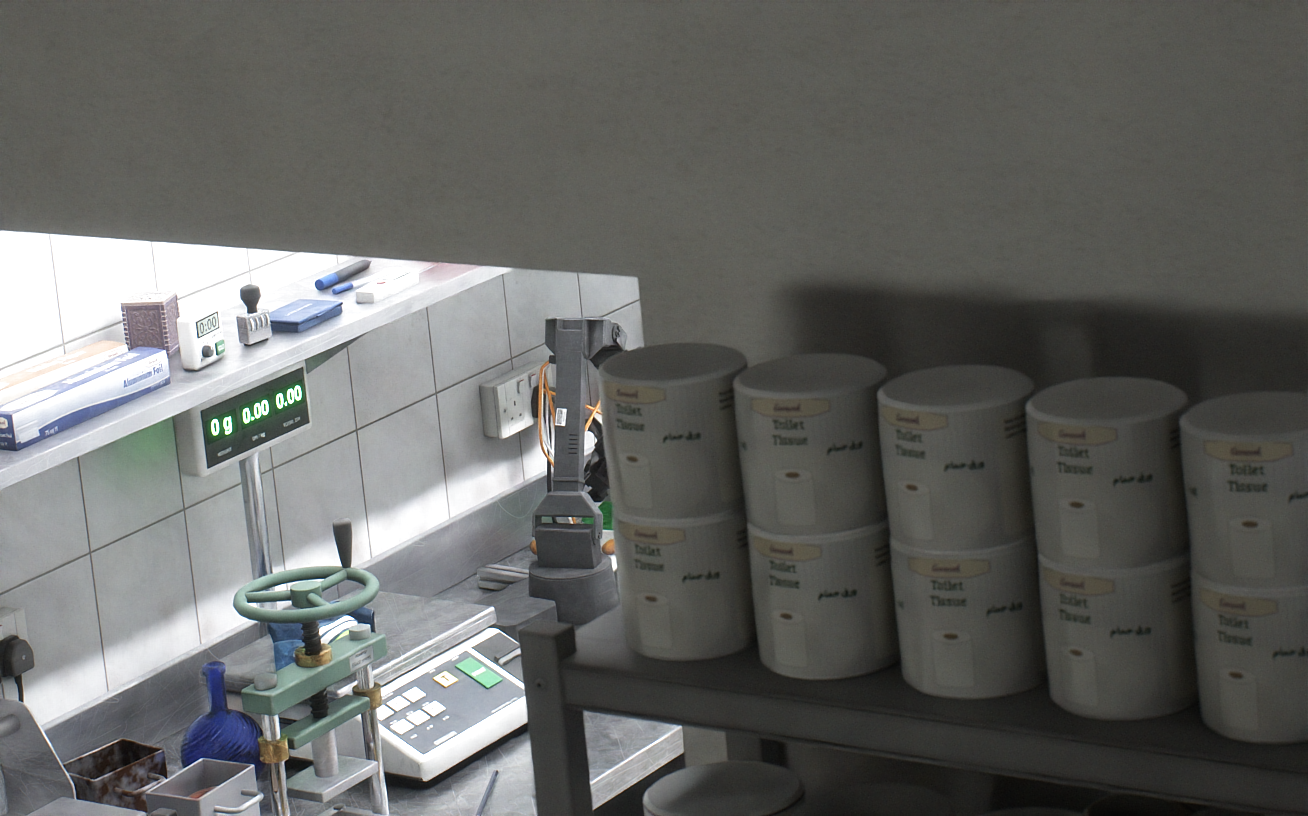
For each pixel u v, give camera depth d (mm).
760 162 2833
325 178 3072
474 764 5287
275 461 5715
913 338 2791
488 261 2997
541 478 6230
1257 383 2640
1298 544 2388
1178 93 2626
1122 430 2441
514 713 5357
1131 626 2467
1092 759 2461
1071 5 2658
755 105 2824
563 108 2924
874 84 2762
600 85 2899
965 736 2512
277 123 3088
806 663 2605
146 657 5495
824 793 2715
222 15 3096
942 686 2548
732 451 2654
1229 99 2605
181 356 5283
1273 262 2613
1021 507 2530
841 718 2566
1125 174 2663
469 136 2981
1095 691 2481
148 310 5355
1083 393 2512
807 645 2603
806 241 2825
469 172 2988
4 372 5239
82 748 5358
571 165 2931
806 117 2801
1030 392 2531
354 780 4976
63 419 5046
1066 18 2663
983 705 2531
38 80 3226
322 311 5476
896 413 2525
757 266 2854
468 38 2961
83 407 5079
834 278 2818
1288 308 2615
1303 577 2392
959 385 2565
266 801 5227
